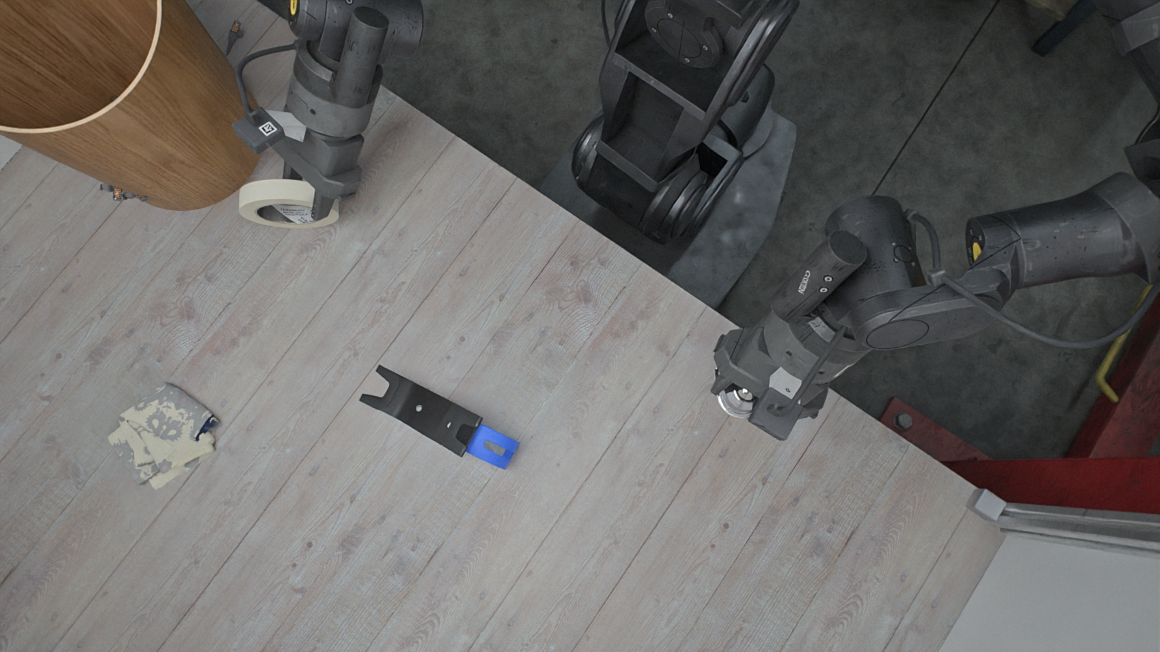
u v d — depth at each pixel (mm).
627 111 1105
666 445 1000
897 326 634
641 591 968
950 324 637
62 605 965
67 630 960
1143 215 600
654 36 944
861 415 1007
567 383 1014
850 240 638
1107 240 608
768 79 1554
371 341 1023
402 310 1030
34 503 986
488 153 1879
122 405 1008
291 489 989
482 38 1932
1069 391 1780
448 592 968
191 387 1012
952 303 614
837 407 1009
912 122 1894
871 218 665
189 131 889
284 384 1013
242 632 959
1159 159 628
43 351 1020
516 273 1039
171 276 1038
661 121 1082
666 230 1199
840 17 1943
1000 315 600
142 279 1037
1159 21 526
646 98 1061
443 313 1030
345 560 974
